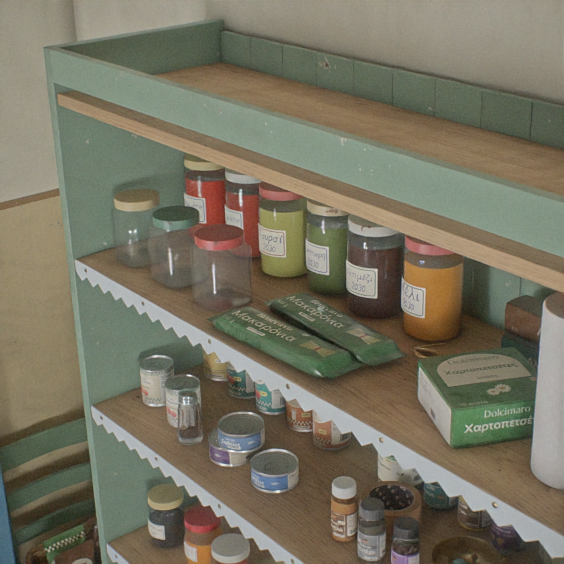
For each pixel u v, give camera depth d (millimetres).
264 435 1998
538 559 1734
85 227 2085
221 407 2198
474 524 1794
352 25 1876
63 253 2804
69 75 1895
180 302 1894
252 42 2072
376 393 1586
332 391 1595
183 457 2033
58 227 2772
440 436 1475
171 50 2087
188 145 1669
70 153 2016
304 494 1914
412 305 1715
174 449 2059
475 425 1435
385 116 1759
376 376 1633
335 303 1874
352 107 1816
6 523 2465
